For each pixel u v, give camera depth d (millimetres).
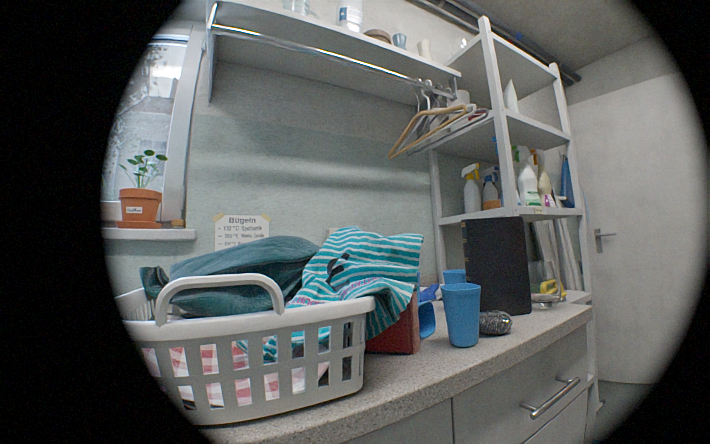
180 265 453
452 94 958
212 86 739
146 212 630
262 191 800
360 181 987
